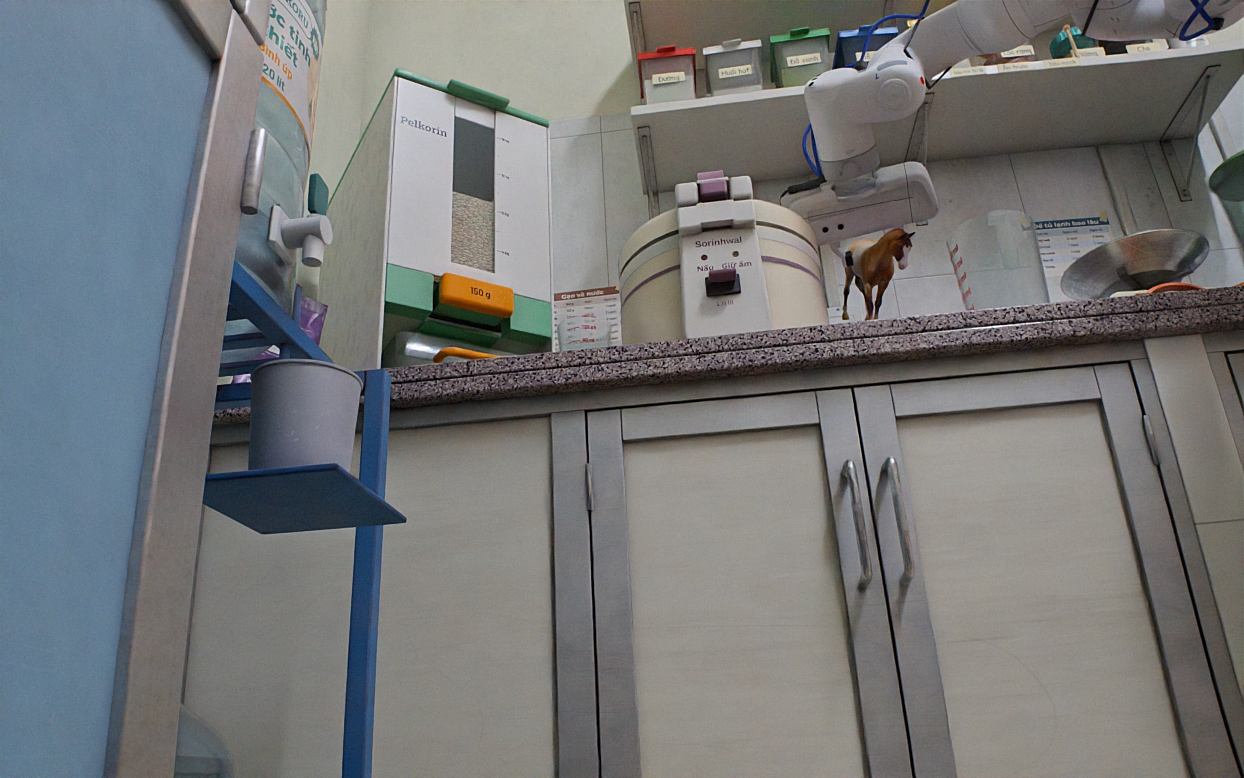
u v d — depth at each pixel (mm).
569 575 909
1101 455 893
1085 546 863
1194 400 890
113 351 328
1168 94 1501
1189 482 860
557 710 869
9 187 279
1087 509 876
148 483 337
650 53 1613
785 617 875
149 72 364
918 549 875
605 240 1692
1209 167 1587
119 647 314
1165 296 913
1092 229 1571
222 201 406
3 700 258
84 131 319
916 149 1622
